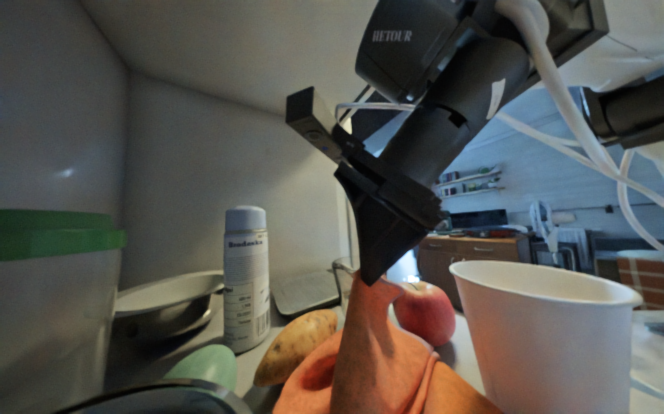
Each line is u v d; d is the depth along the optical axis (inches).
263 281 8.79
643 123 7.08
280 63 13.39
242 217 8.39
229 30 10.97
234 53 12.42
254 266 8.39
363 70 4.97
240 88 15.53
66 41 8.59
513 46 3.74
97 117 10.31
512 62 3.81
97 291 10.15
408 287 8.68
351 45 12.35
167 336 7.87
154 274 12.74
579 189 90.83
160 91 14.12
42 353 7.43
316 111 5.01
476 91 4.02
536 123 103.29
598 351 3.27
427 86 7.14
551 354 3.56
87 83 9.69
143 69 13.21
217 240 15.08
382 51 4.29
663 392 6.74
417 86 4.74
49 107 7.81
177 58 12.53
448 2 4.45
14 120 6.63
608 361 3.25
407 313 7.54
